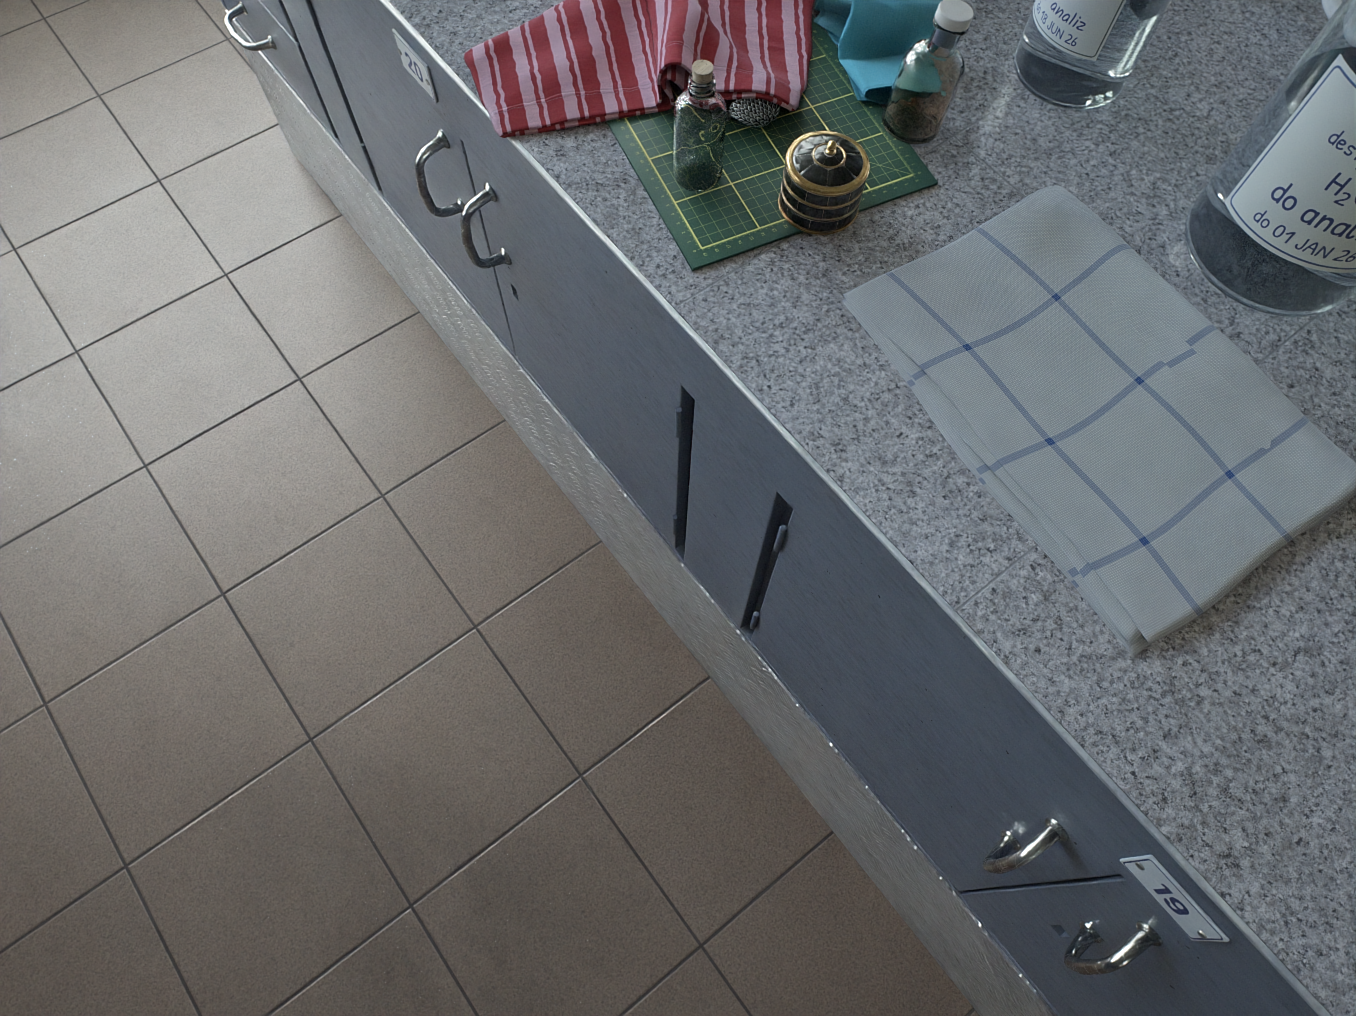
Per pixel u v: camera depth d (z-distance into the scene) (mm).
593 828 1356
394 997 1258
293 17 1216
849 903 1323
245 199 1835
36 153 1870
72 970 1261
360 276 1764
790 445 635
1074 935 797
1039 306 678
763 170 730
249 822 1347
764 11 800
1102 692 564
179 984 1257
